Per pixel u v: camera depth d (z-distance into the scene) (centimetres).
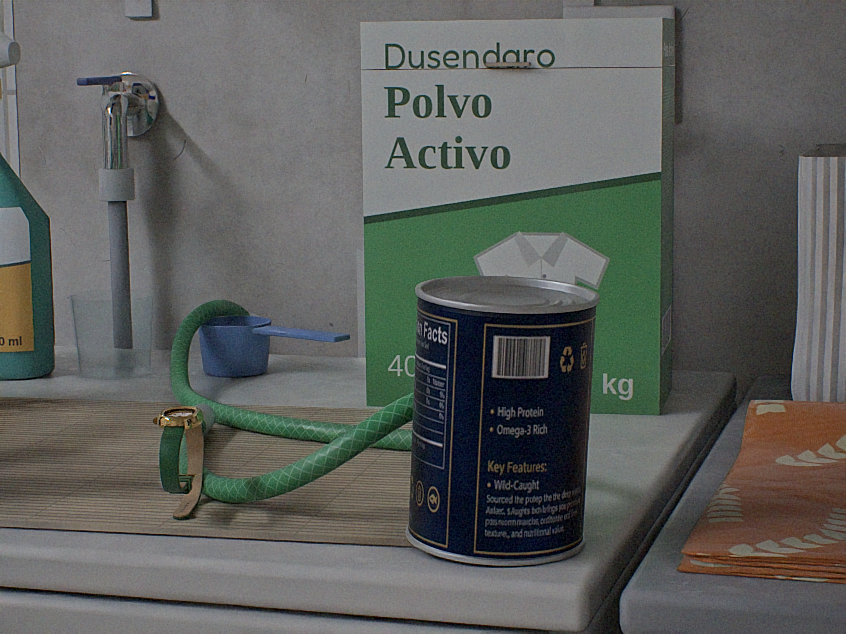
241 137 147.1
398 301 119.3
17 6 151.0
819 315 113.3
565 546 84.6
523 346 81.5
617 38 113.9
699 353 139.1
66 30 150.1
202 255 149.6
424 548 84.7
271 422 109.4
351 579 83.1
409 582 82.3
